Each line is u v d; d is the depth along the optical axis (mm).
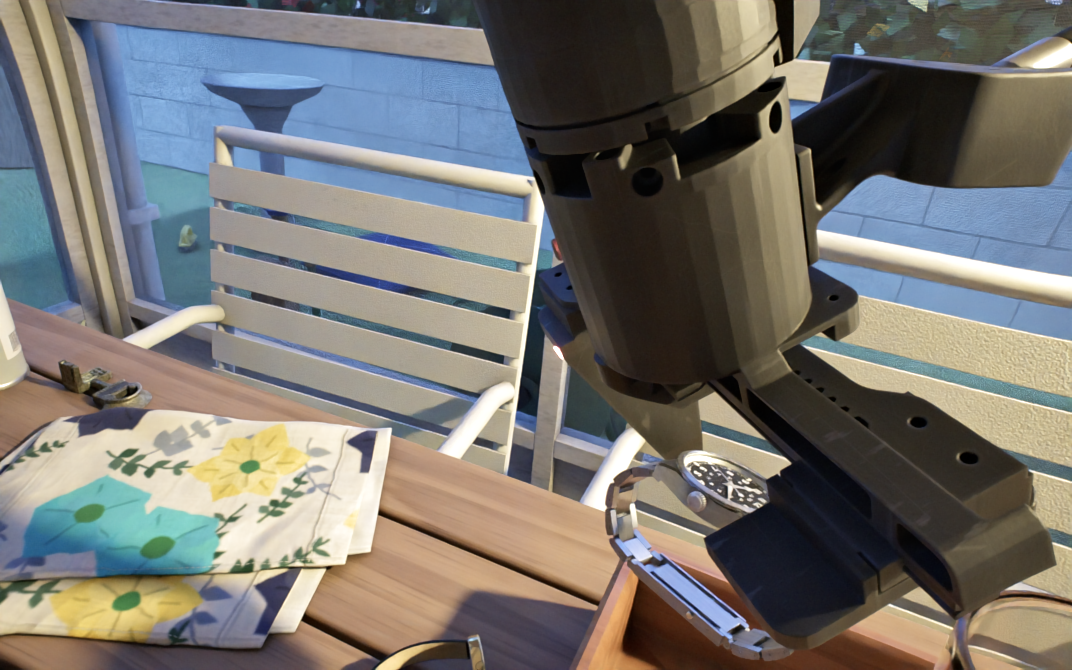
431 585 346
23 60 1128
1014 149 149
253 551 347
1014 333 547
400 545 370
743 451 670
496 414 802
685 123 116
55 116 1190
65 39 1135
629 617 311
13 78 1141
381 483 410
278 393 920
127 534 352
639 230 129
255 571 337
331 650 308
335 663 302
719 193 124
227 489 389
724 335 142
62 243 1271
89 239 1288
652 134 128
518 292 752
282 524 366
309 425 436
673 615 309
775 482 139
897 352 589
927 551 113
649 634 318
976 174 149
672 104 114
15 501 368
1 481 382
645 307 141
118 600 318
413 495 407
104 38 1230
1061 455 552
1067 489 556
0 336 468
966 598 104
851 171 151
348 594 337
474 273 766
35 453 405
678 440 246
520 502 408
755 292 138
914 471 116
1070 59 168
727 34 110
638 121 116
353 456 422
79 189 1243
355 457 421
